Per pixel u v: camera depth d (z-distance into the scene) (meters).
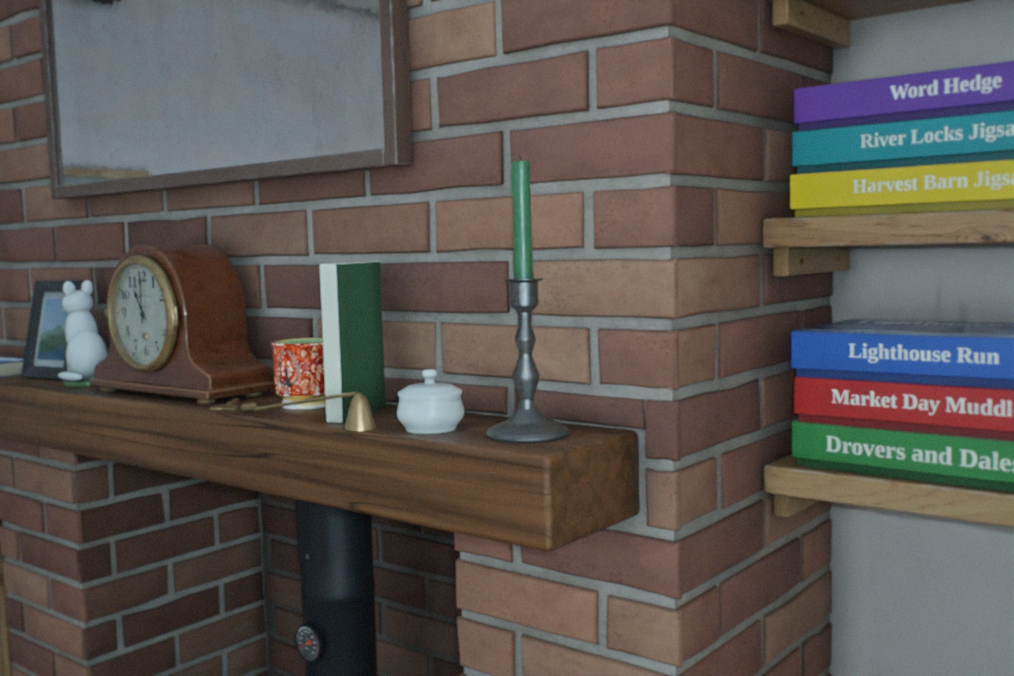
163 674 2.064
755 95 1.196
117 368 1.529
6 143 1.954
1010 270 1.270
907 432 1.141
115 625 1.973
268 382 1.458
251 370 1.440
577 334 1.144
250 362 1.461
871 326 1.251
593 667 1.172
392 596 1.991
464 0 1.212
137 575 2.005
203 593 2.126
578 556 1.174
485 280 1.225
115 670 1.974
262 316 1.507
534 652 1.225
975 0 1.268
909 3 1.272
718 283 1.143
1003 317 1.280
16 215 1.945
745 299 1.199
